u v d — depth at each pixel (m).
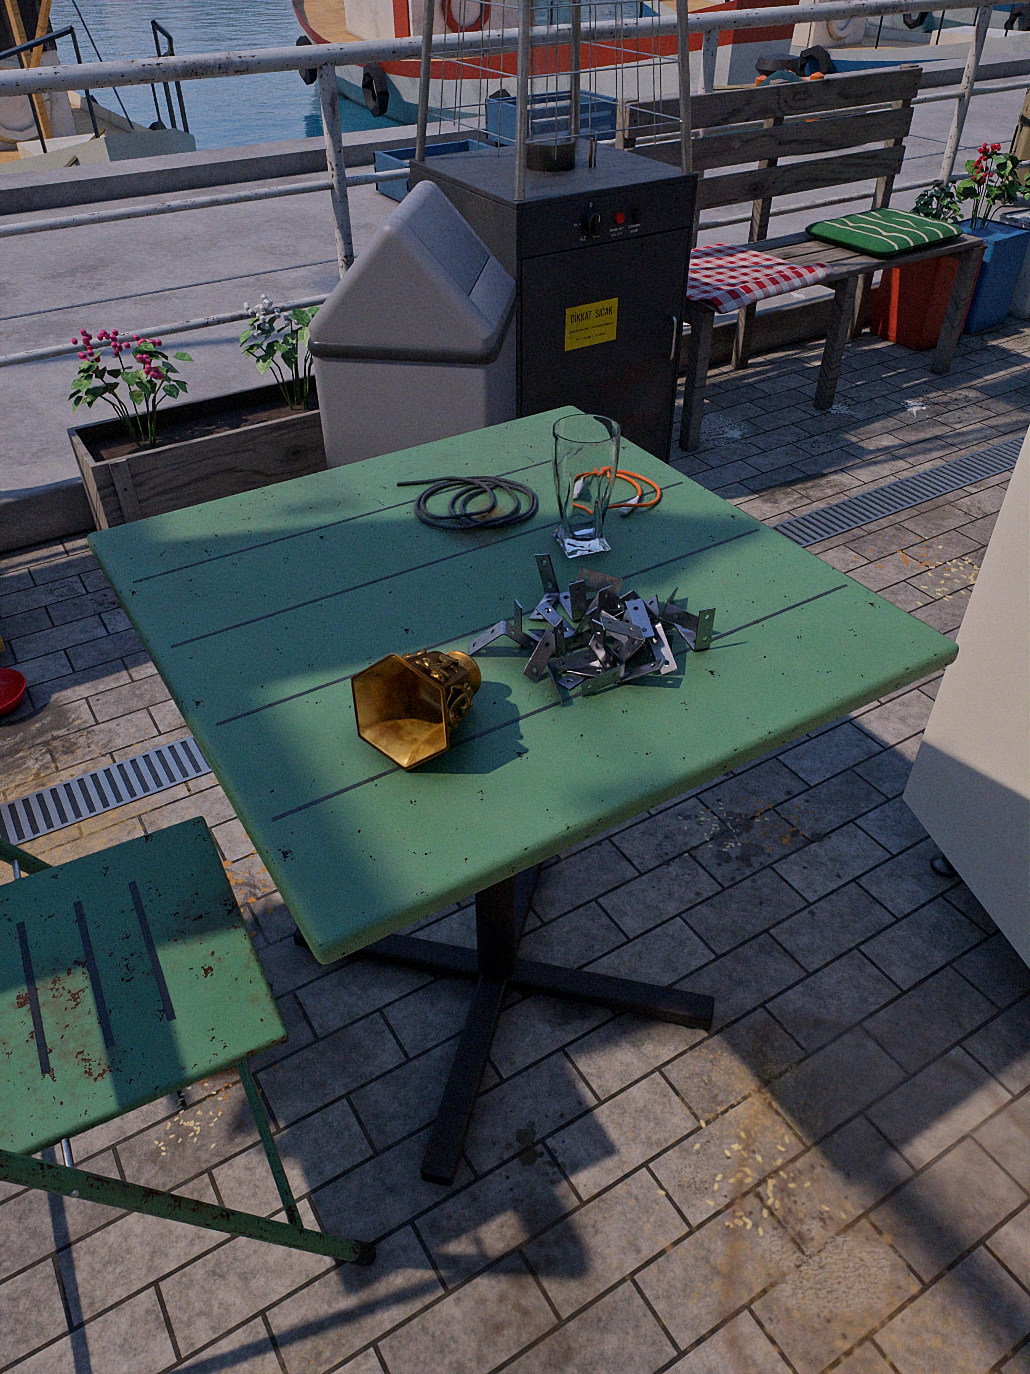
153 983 1.034
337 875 0.778
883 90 3.111
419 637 1.020
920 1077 1.430
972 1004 1.522
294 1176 1.327
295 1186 1.317
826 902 1.674
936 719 1.587
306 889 0.768
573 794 0.845
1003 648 1.403
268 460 2.491
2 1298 1.216
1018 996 1.532
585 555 1.140
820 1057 1.455
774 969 1.572
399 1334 1.183
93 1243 1.264
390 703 0.887
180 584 1.099
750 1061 1.451
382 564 1.128
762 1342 1.174
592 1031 1.490
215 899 1.117
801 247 3.106
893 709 2.057
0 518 2.499
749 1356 1.163
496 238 2.233
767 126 3.003
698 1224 1.277
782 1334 1.180
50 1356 1.168
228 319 2.608
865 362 3.504
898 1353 1.165
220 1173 1.331
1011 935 1.481
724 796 1.867
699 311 2.727
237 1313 1.201
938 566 2.477
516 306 2.150
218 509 1.228
